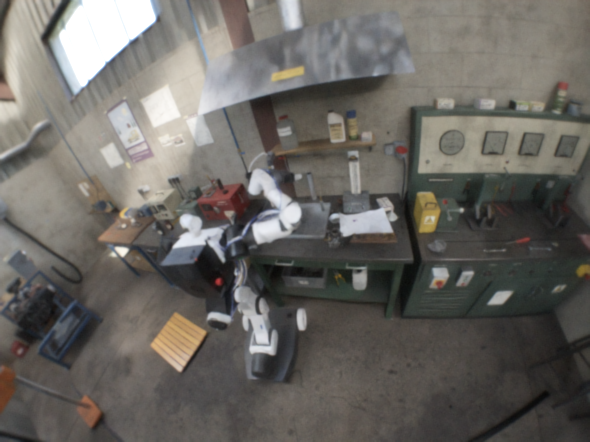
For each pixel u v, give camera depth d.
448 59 0.943
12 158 2.012
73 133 2.079
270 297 2.188
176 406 1.395
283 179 1.071
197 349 1.835
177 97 1.522
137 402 1.420
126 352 1.873
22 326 1.410
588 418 0.528
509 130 0.958
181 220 0.932
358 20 0.777
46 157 2.586
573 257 0.769
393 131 1.346
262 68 0.924
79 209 3.299
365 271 1.673
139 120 1.749
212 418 1.307
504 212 1.188
